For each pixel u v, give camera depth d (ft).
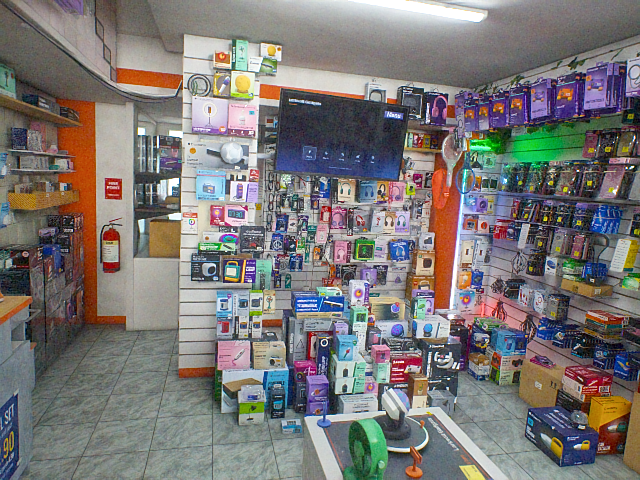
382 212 14.258
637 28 7.698
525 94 9.668
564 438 8.011
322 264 14.565
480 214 13.870
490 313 14.097
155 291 13.574
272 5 7.664
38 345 10.091
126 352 11.943
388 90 12.520
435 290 14.957
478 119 11.397
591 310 9.551
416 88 12.268
